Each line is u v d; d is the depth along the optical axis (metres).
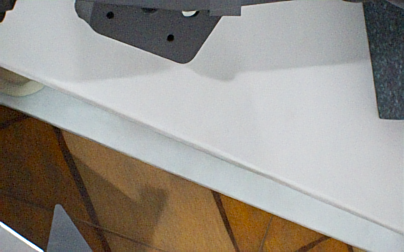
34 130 1.206
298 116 0.564
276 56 0.556
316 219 1.212
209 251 1.324
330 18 0.572
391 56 0.563
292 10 0.560
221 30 0.539
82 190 1.238
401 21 0.547
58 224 0.259
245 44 0.547
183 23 0.325
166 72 0.525
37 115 1.044
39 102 1.045
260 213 1.358
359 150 0.585
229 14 0.209
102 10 0.312
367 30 0.580
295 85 0.562
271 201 1.181
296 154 0.565
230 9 0.209
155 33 0.322
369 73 0.586
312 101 0.568
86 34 0.504
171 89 0.527
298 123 0.564
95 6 0.310
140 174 1.274
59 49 0.497
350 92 0.580
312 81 0.568
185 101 0.531
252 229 1.354
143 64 0.519
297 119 0.564
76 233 0.252
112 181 1.256
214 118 0.539
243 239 1.348
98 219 1.249
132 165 1.268
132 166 1.268
